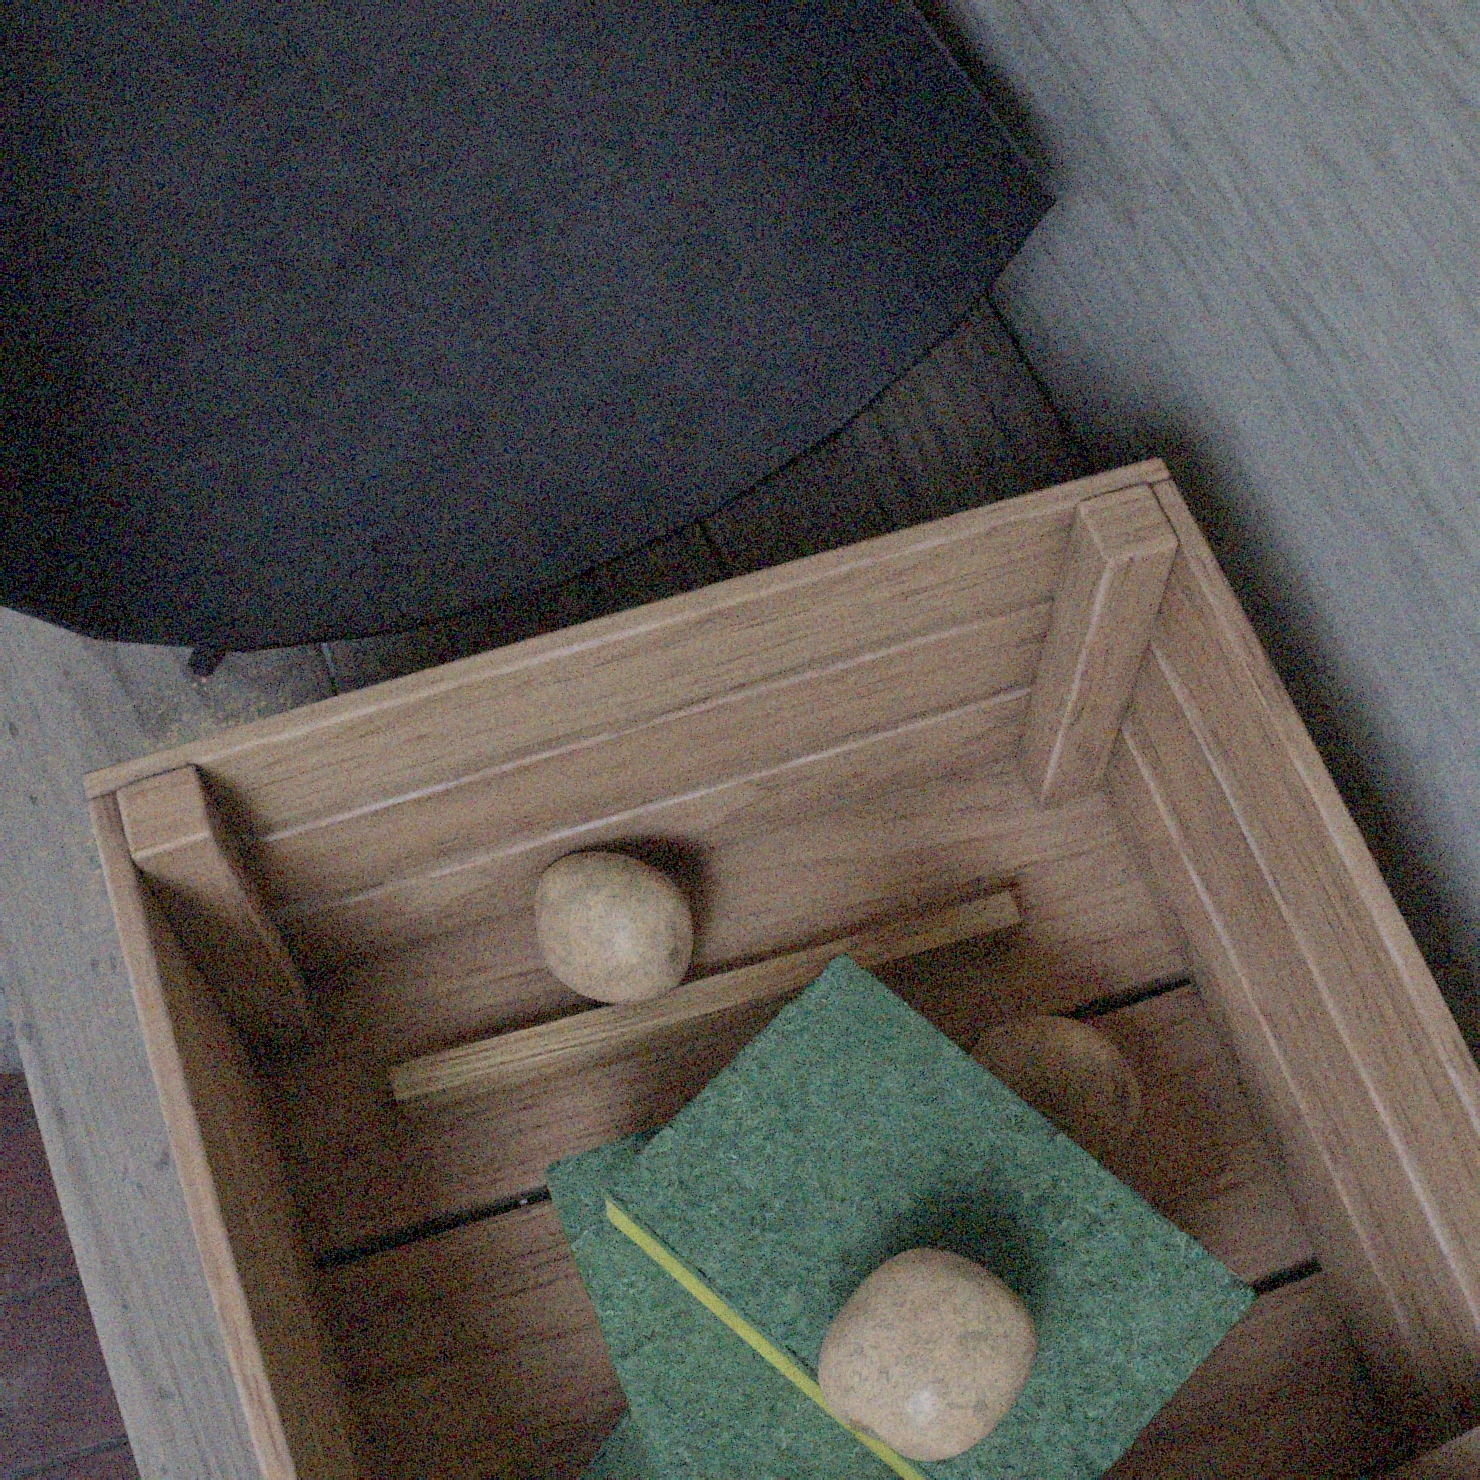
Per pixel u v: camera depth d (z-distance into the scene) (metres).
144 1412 0.618
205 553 0.676
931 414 0.787
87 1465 1.771
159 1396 0.621
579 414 0.735
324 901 0.635
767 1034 0.557
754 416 0.714
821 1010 0.560
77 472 0.659
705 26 0.754
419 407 0.739
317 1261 0.637
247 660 0.739
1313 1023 0.577
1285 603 0.667
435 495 0.721
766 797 0.670
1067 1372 0.515
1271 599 0.676
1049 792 0.686
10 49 0.781
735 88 0.743
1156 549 0.565
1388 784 0.638
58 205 0.739
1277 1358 0.614
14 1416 1.791
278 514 0.699
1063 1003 0.668
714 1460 0.532
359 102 0.810
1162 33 0.606
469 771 0.596
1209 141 0.604
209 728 0.727
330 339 0.750
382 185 0.791
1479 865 0.597
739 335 0.725
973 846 0.693
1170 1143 0.646
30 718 0.729
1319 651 0.654
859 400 0.697
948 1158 0.540
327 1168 0.643
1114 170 0.674
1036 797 0.696
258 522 0.694
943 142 0.673
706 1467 0.531
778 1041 0.556
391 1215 0.636
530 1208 0.638
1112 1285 0.525
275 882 0.609
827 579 0.565
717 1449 0.533
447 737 0.570
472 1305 0.624
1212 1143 0.646
